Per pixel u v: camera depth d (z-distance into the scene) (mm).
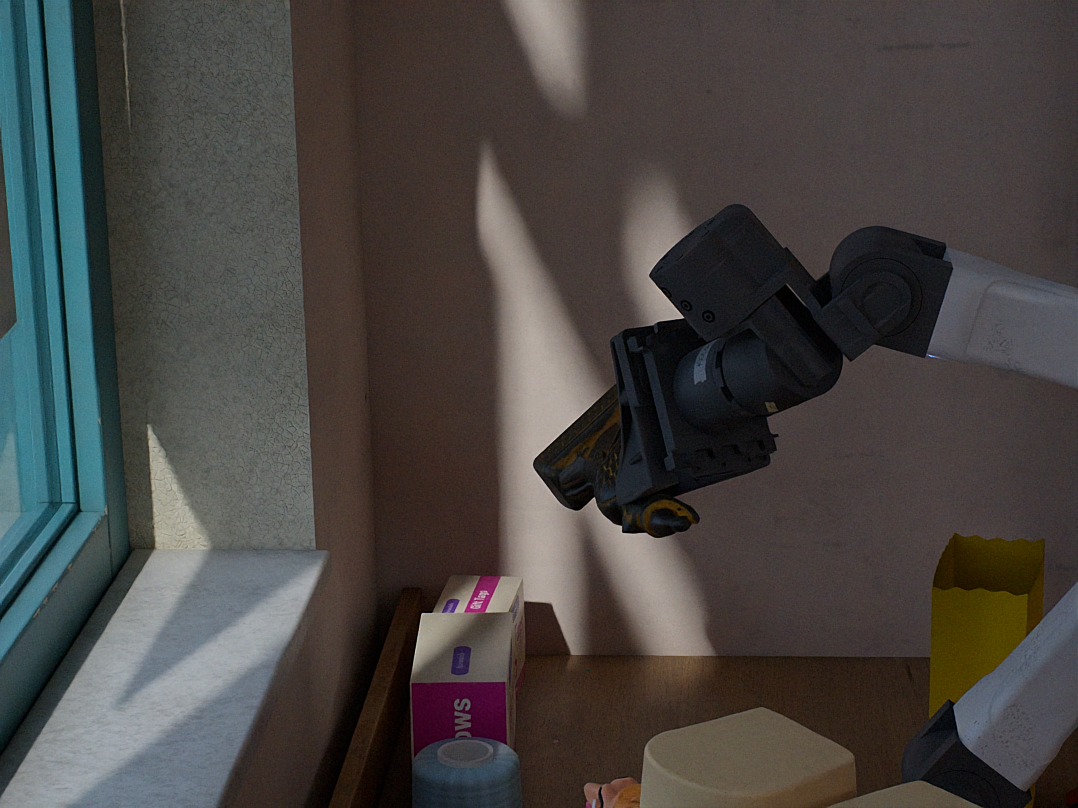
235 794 1524
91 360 1801
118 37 1796
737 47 2068
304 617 1770
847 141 2084
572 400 2161
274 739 1723
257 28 1788
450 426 2175
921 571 2182
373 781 1918
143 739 1569
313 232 1884
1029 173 2081
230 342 1853
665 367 1648
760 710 1346
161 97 1806
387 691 2001
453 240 2129
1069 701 1618
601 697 2132
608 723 2081
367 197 2124
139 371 1864
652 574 2200
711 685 2151
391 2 2077
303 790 1838
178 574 1844
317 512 1902
